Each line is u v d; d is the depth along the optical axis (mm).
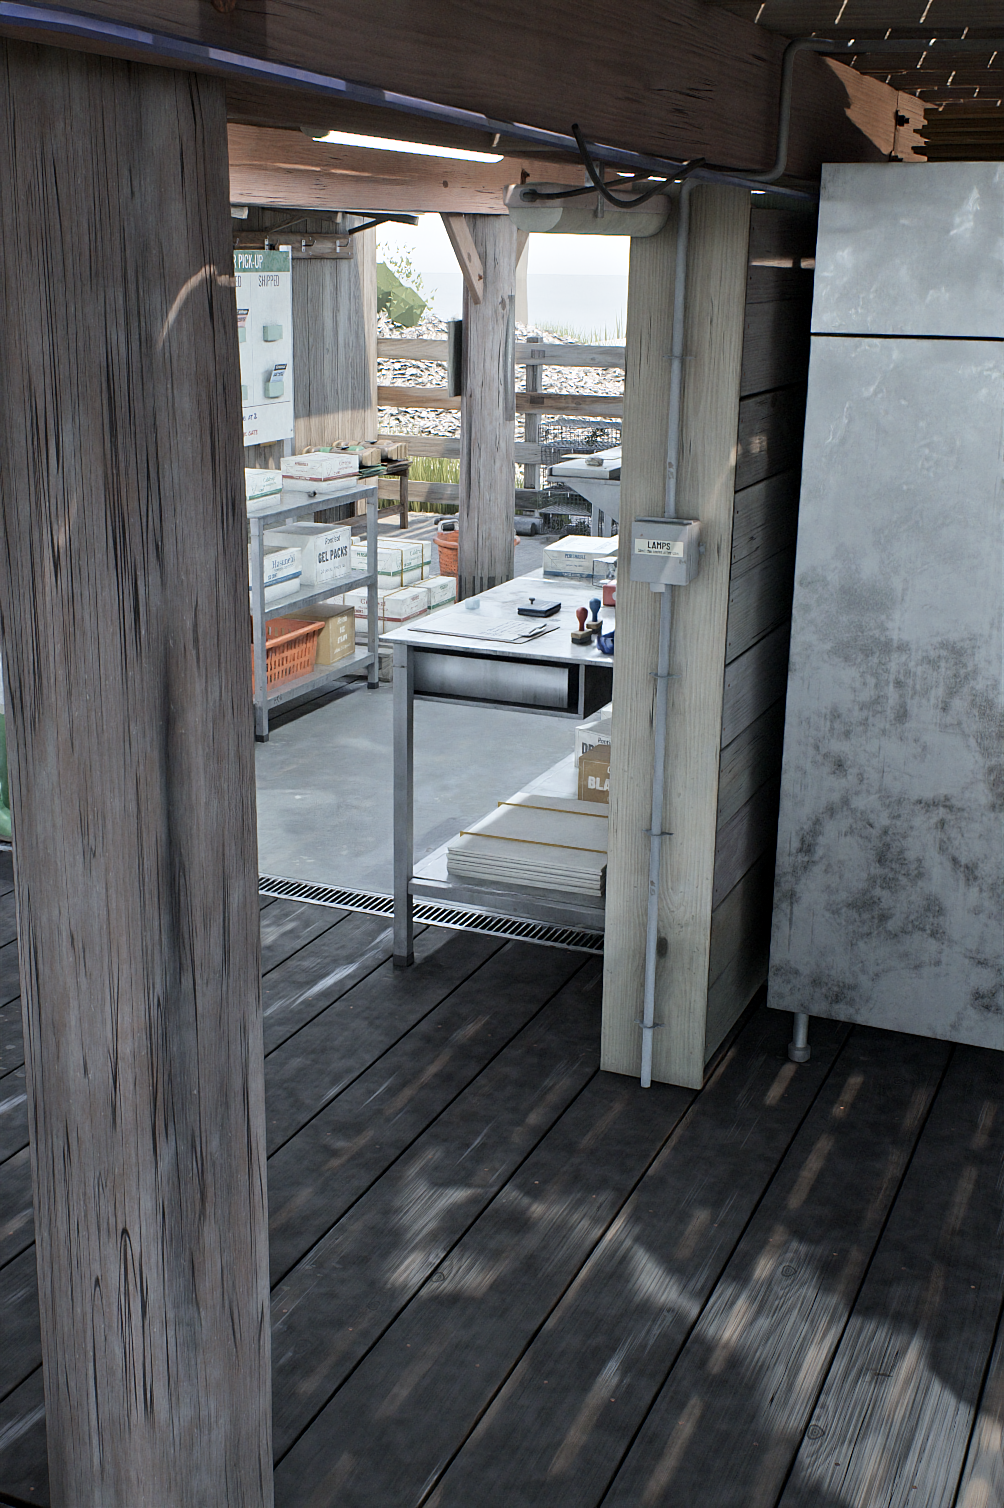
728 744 3728
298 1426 2757
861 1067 3991
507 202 2907
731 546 3538
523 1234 3295
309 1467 2666
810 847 3822
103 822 1736
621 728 3710
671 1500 2608
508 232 7943
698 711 3630
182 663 1724
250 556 6558
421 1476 2650
